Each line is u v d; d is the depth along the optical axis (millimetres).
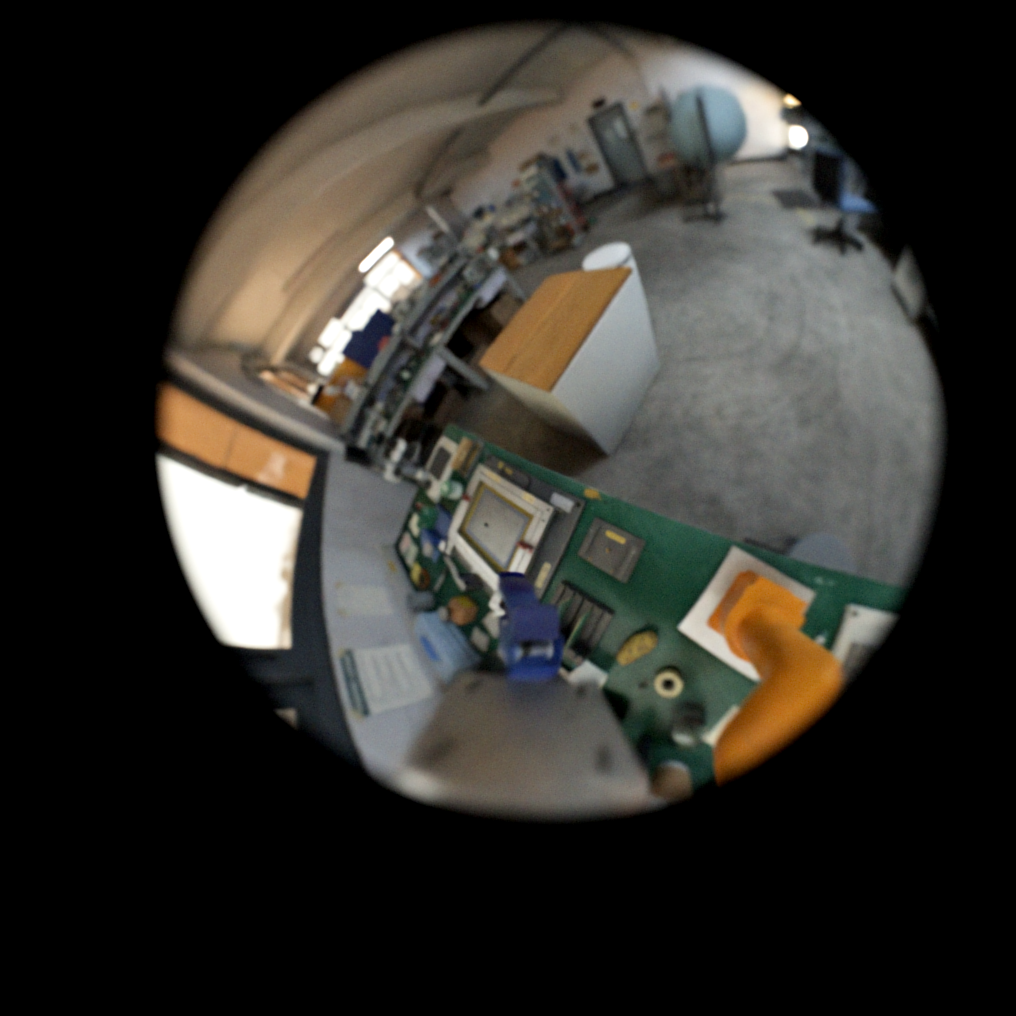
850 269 723
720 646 239
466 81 1009
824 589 182
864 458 510
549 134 3298
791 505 691
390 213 3102
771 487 784
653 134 2585
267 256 850
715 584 306
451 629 518
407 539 882
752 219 1495
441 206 5877
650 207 2771
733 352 1171
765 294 1158
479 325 2685
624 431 1374
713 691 199
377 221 2976
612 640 352
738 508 842
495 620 491
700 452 1069
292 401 1494
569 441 1571
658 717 213
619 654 309
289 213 773
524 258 3841
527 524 542
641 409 1381
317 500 819
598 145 3284
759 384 1004
